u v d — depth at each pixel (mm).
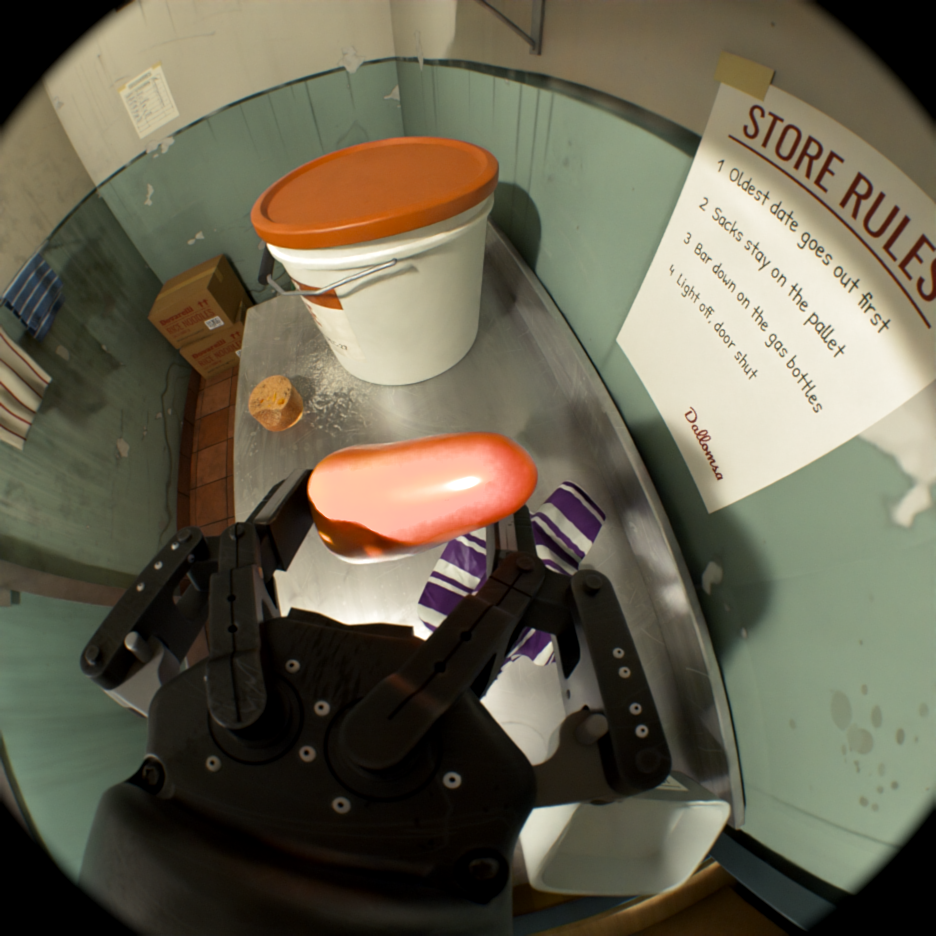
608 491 407
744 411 205
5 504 336
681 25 69
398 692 50
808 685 151
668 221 207
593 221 300
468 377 472
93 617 560
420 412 451
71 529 588
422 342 392
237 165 913
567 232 357
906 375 73
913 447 77
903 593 81
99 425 792
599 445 398
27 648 275
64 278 543
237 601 63
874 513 107
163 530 1068
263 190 1085
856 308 93
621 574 368
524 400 457
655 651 331
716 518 265
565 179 308
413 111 797
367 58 686
